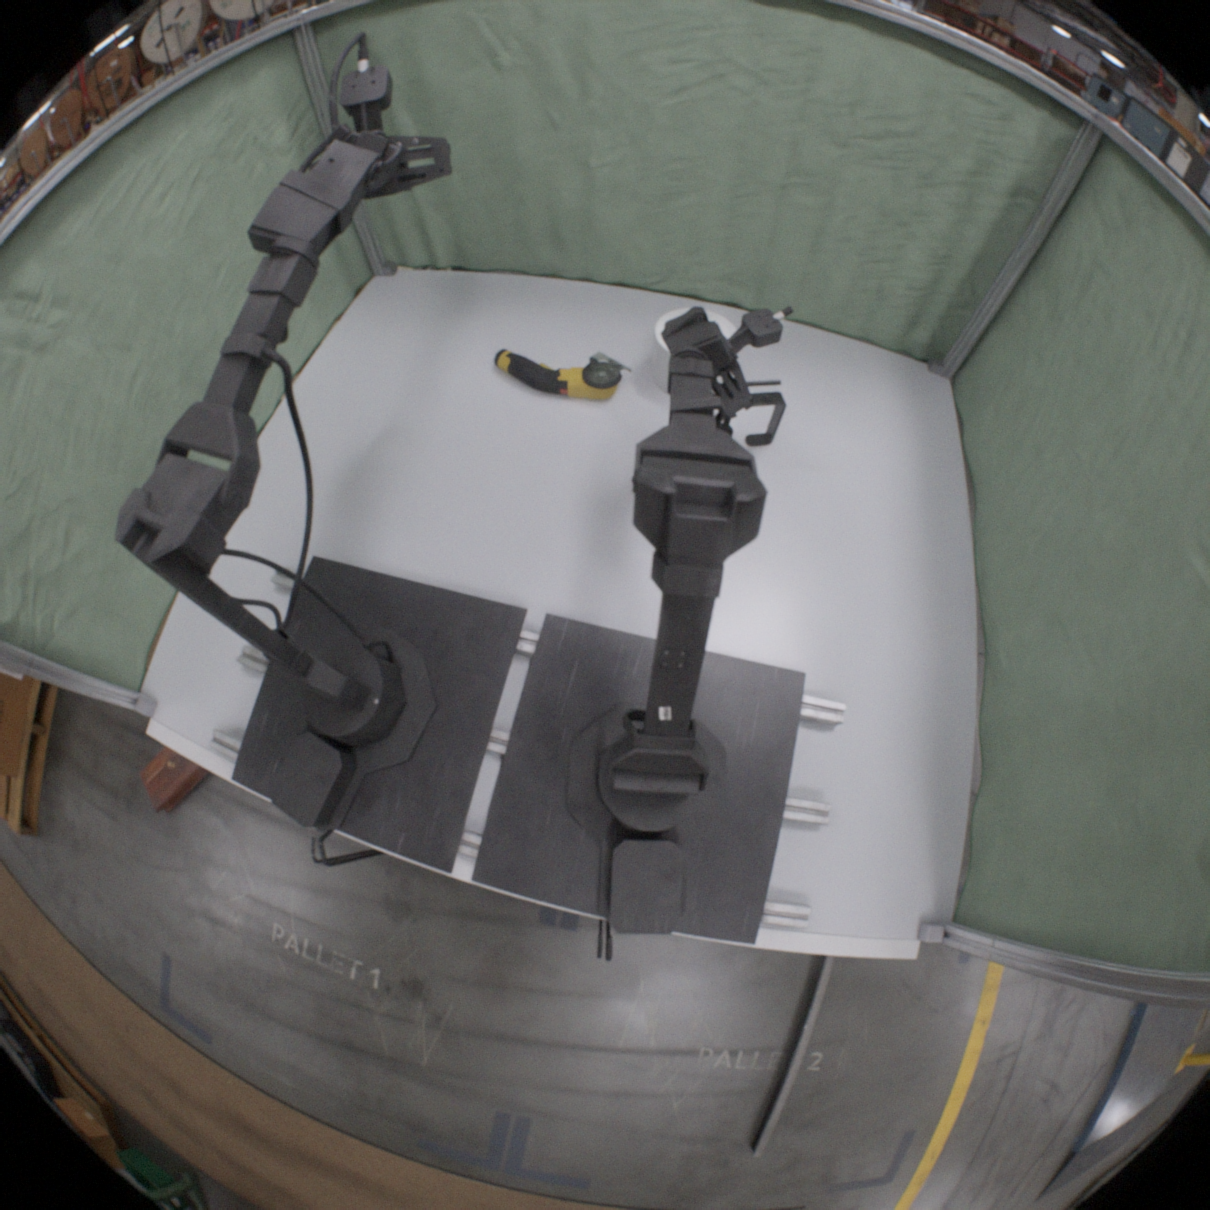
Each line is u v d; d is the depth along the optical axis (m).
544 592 0.774
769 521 0.825
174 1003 1.041
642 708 0.669
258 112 0.525
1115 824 0.375
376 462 0.859
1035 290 0.646
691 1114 1.043
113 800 1.292
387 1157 0.920
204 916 1.188
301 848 1.307
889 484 0.861
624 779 0.512
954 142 0.538
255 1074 0.988
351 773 0.618
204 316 0.651
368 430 0.886
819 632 0.758
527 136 0.735
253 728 0.649
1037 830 0.502
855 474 0.866
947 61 0.406
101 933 1.085
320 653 0.611
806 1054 1.111
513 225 0.942
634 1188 0.927
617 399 0.913
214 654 0.723
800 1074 1.085
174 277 0.554
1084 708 0.480
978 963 1.182
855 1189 0.869
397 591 0.732
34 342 0.347
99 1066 0.789
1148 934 0.266
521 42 0.550
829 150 0.640
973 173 0.572
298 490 0.838
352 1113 0.983
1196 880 0.236
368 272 1.056
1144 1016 0.916
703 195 0.799
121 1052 0.874
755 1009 1.174
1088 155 0.400
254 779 0.622
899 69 0.457
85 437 0.498
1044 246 0.611
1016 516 0.701
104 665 0.606
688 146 0.709
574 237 0.946
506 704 0.712
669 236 0.902
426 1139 0.972
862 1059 1.090
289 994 1.127
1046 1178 0.643
